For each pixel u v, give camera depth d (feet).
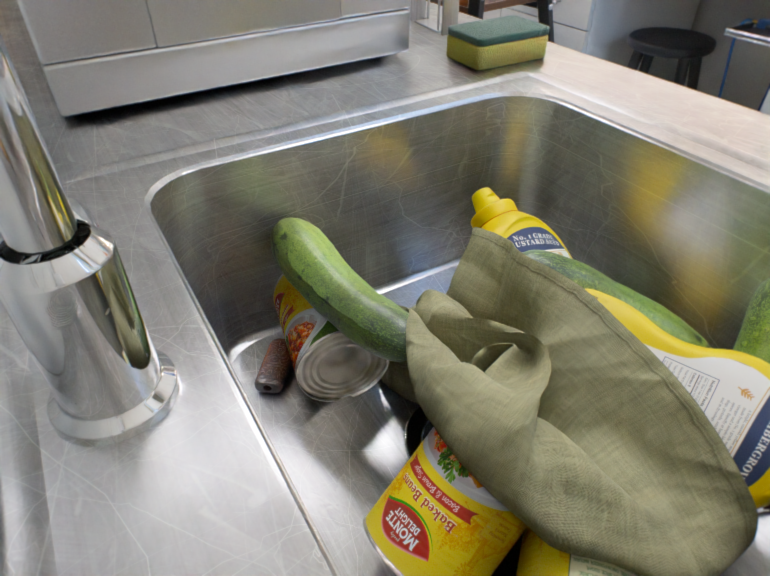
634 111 1.619
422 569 0.981
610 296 1.199
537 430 0.984
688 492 1.080
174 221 1.396
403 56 2.098
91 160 1.449
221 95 1.804
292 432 1.460
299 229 1.467
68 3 1.485
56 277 0.620
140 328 0.744
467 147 1.812
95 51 1.573
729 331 1.447
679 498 1.076
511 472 0.924
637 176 1.557
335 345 1.424
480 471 0.955
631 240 1.631
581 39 6.398
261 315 1.721
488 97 1.761
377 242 1.813
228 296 1.623
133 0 1.554
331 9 1.844
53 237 0.621
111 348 0.699
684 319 1.551
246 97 1.787
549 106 1.751
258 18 1.745
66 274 0.625
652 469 1.100
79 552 0.641
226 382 0.839
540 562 0.990
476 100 1.743
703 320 1.502
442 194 1.854
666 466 1.097
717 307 1.458
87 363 0.690
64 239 0.633
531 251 1.328
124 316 0.704
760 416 1.055
